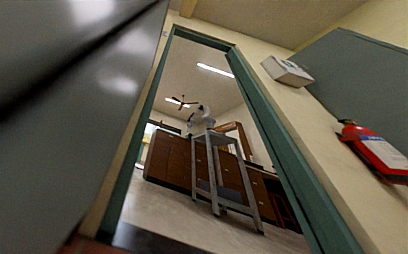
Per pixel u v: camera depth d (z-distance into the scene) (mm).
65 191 106
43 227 90
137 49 195
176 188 1523
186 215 661
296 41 1896
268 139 761
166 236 376
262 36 1973
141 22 166
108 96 133
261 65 1212
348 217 436
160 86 4003
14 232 62
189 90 3730
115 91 153
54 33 66
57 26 72
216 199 925
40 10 81
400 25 1131
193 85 3480
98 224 280
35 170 62
